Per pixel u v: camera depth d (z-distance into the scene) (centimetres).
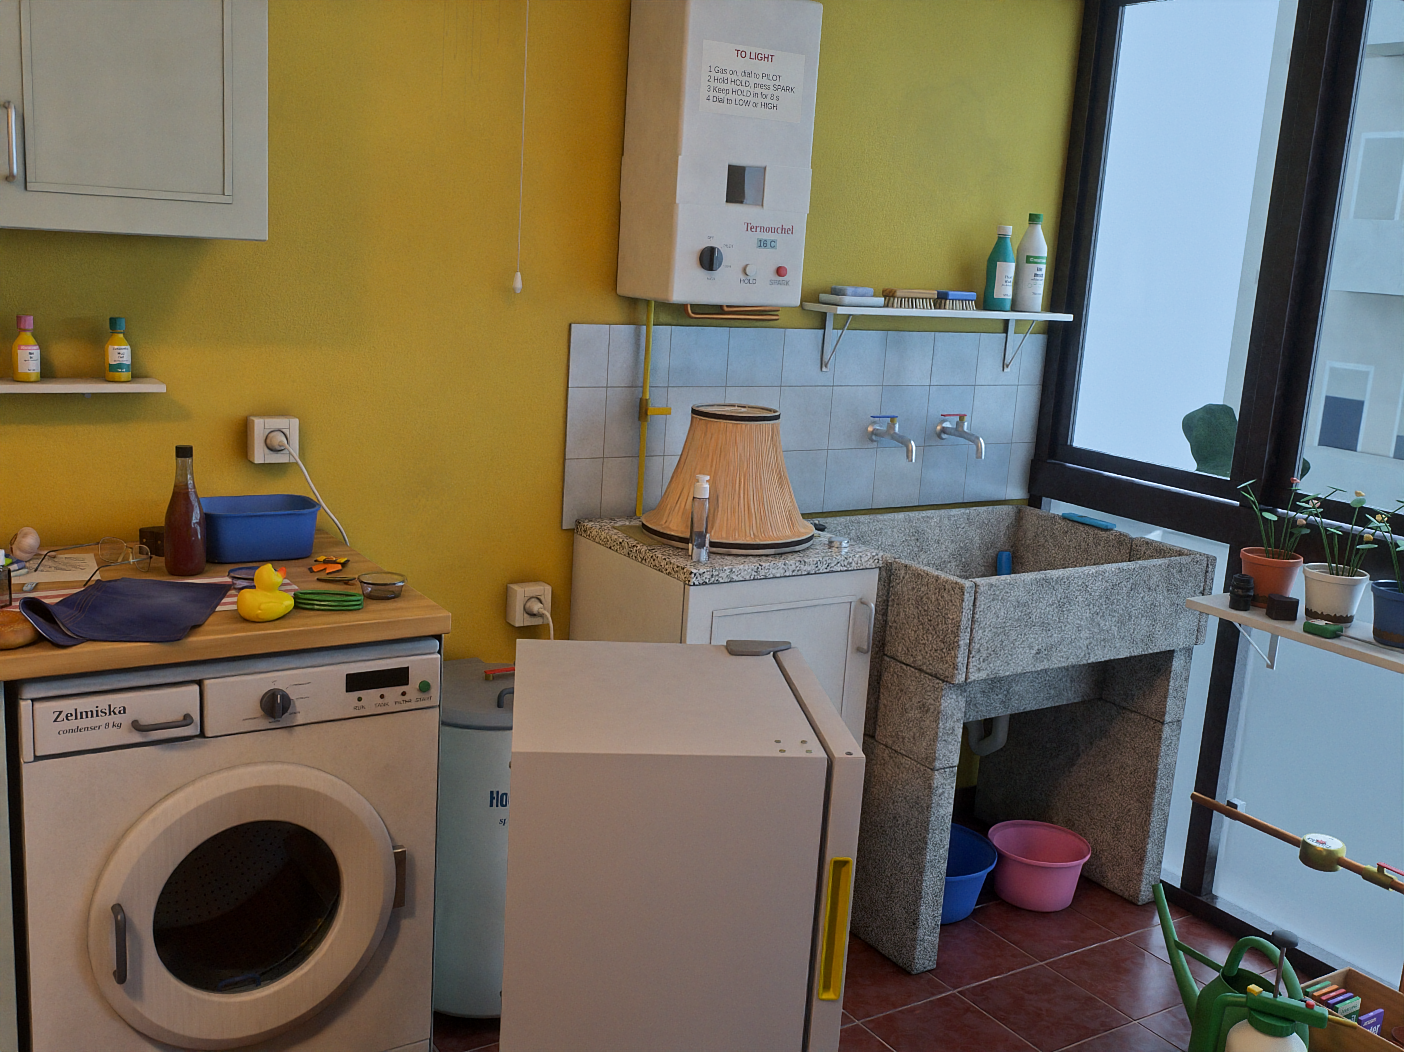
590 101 277.0
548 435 287.3
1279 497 310.2
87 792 193.1
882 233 323.5
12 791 199.5
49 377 234.1
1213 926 323.6
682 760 175.4
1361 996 281.8
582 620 294.1
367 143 254.8
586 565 291.1
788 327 314.6
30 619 186.2
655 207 273.1
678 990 182.1
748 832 178.6
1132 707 328.9
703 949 181.3
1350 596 278.6
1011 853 340.9
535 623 289.3
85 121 200.4
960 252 337.7
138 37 201.9
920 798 286.9
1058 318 341.0
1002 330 350.6
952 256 336.6
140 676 193.8
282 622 204.2
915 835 288.9
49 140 198.4
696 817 177.3
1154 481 335.5
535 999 180.0
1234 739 322.6
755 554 270.9
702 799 176.9
